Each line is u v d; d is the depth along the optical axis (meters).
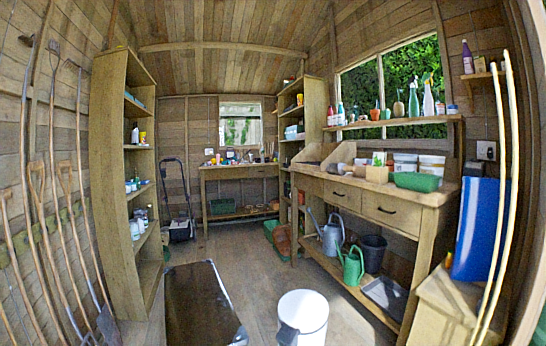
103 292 0.849
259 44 2.417
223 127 3.999
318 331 0.748
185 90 2.873
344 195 1.203
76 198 0.798
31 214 0.337
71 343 0.418
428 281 0.523
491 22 0.393
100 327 0.673
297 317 0.784
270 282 1.812
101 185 0.979
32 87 0.292
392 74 1.763
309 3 1.932
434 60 1.232
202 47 2.179
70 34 0.553
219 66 2.623
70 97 0.689
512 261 0.359
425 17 0.903
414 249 1.189
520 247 0.302
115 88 0.968
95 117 0.924
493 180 0.351
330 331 1.185
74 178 0.784
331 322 1.266
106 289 1.039
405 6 1.049
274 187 3.662
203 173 2.624
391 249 1.424
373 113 1.421
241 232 3.016
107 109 0.959
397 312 0.895
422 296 0.487
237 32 2.176
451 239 0.801
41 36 0.274
